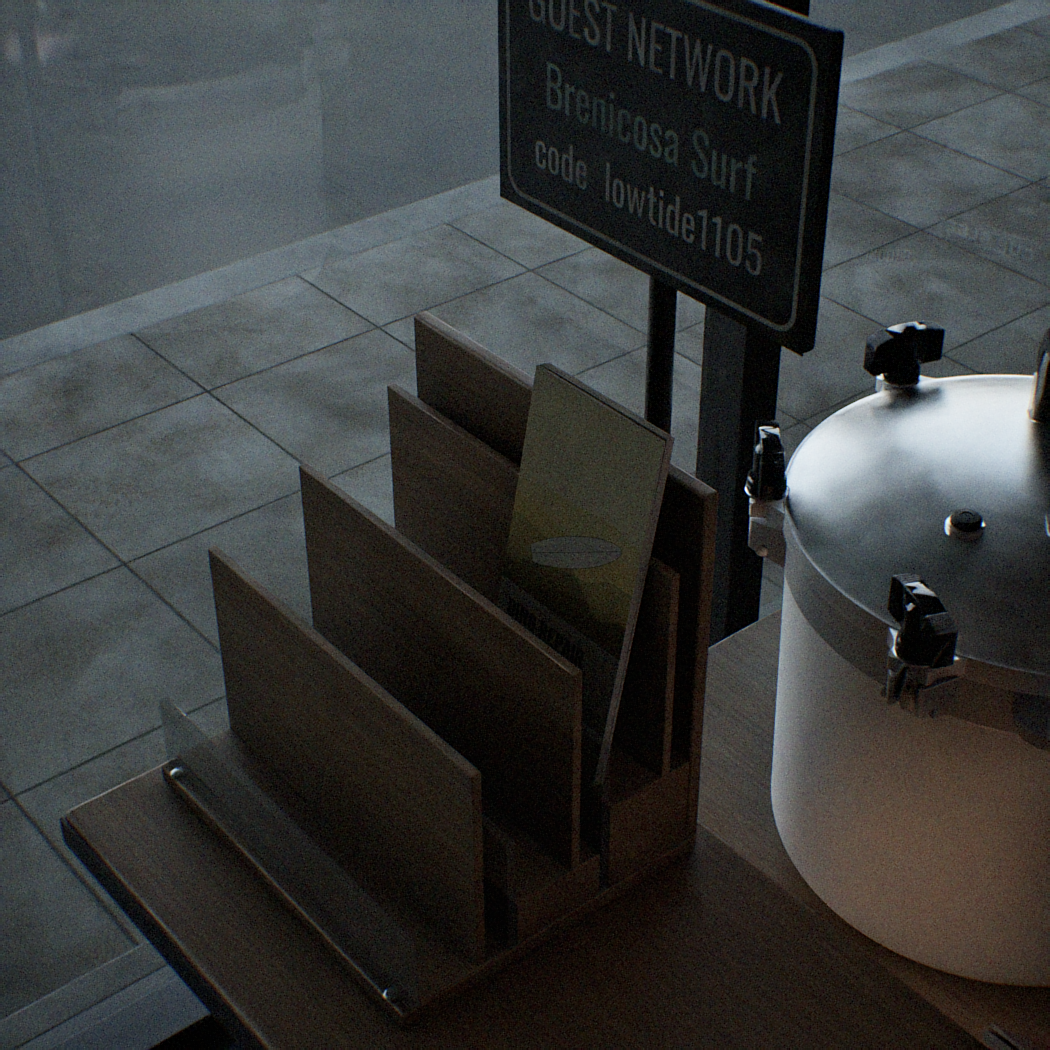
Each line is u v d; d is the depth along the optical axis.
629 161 1.002
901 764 1.106
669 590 0.951
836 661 1.116
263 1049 0.967
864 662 1.088
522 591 1.028
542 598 1.015
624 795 1.010
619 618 0.969
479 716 1.023
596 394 0.958
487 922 1.017
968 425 1.176
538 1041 0.965
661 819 1.041
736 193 0.945
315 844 1.063
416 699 1.077
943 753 1.082
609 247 1.044
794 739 1.201
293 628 1.014
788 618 1.180
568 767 0.966
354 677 0.976
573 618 0.998
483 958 0.987
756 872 1.065
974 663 1.030
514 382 1.032
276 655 1.047
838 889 1.203
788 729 1.211
